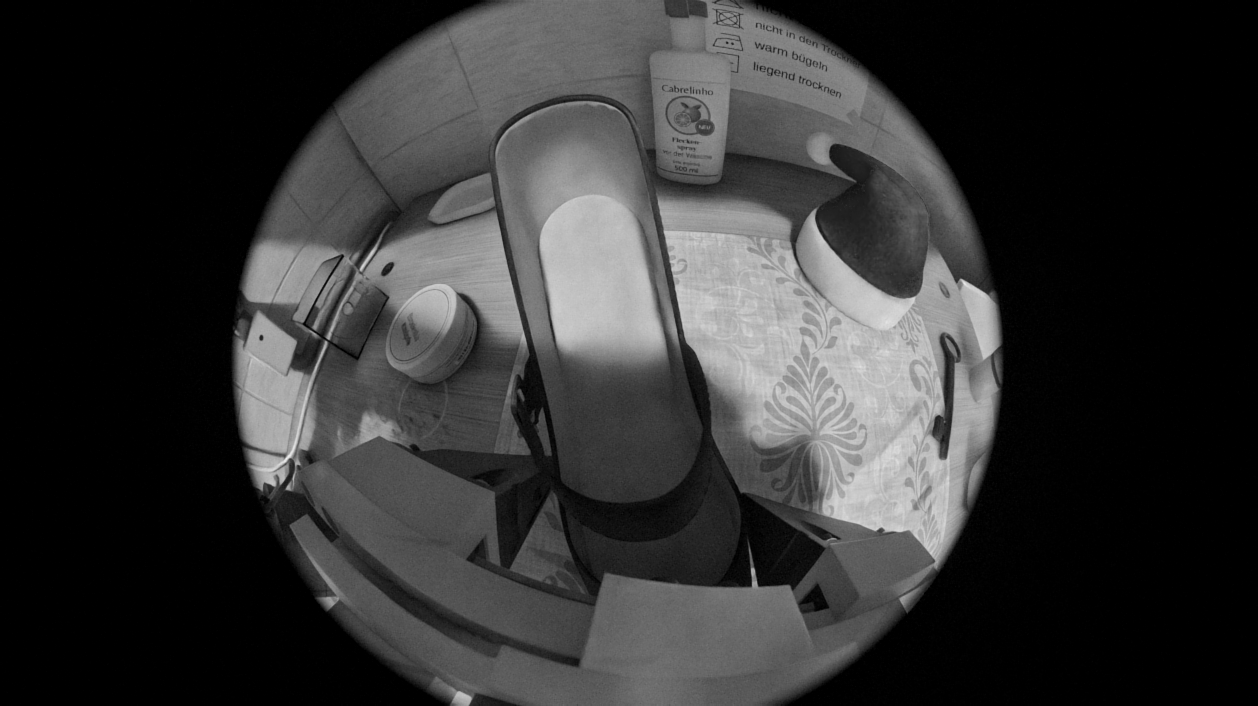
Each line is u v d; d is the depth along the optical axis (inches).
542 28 5.01
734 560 3.12
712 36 4.93
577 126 3.10
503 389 6.46
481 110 8.74
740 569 3.14
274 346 5.49
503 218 2.74
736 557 3.14
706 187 8.96
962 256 8.16
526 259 3.96
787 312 6.31
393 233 11.56
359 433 6.47
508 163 3.04
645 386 4.65
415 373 5.97
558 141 3.36
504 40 5.28
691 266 7.26
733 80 6.75
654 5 3.90
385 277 9.67
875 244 4.21
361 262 11.17
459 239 9.57
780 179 9.04
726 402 5.62
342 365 7.90
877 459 4.41
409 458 2.16
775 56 4.91
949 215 6.60
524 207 3.97
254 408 4.67
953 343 4.80
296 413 7.43
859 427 4.83
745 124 8.70
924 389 4.71
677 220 8.23
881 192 3.44
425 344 5.88
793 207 8.15
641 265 4.57
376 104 6.15
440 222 10.14
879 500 3.99
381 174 10.96
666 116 6.82
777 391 5.54
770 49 4.66
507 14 3.89
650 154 10.58
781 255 7.12
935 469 3.70
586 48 6.19
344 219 9.77
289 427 7.15
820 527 2.43
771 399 5.49
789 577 2.13
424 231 10.63
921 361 5.05
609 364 4.59
